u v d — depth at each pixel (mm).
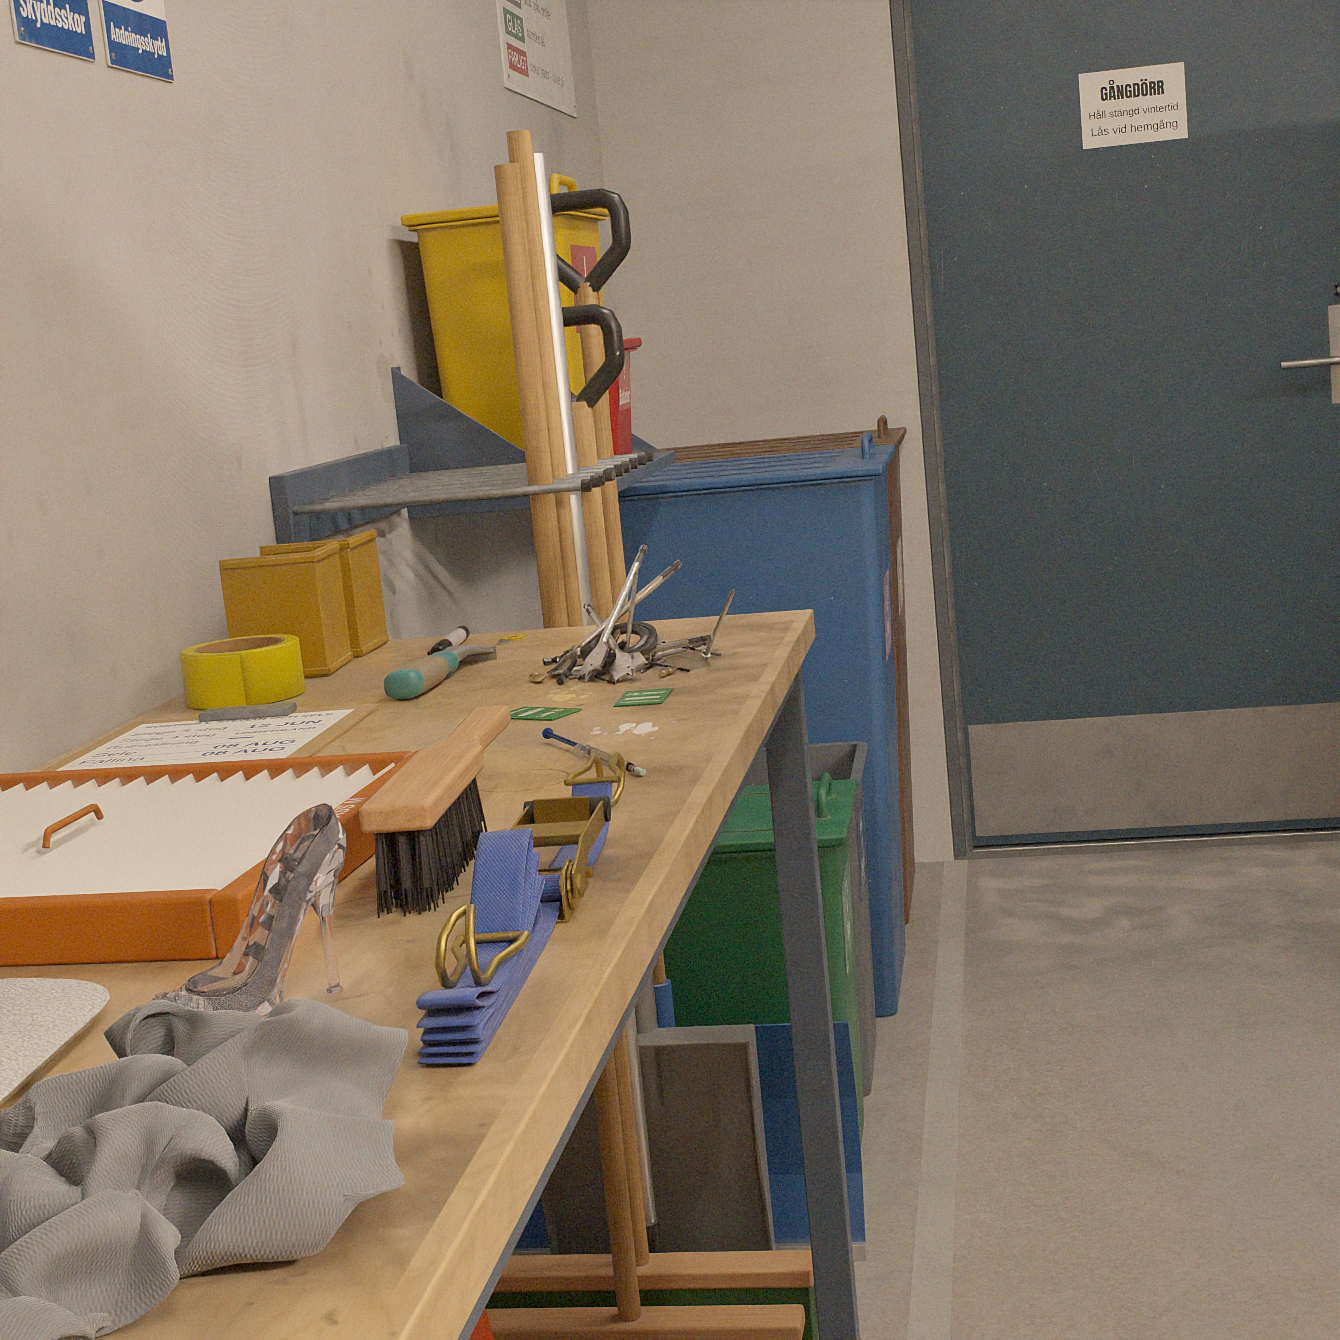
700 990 2750
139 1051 820
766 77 4154
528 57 3581
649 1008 2503
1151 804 4378
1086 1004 3427
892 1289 2500
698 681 1704
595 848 1176
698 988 2749
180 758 1564
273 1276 667
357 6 2614
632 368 4305
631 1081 2417
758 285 4232
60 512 1693
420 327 2801
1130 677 4337
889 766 3461
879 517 3396
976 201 4211
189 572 1952
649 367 4299
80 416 1742
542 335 2208
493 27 3353
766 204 4200
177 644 1912
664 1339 2301
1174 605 4295
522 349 2137
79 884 1099
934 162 4210
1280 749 4314
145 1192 686
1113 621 4321
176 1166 688
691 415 4303
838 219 4183
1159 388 4220
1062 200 4183
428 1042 846
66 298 1731
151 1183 686
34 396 1661
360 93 2601
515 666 1878
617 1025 1059
